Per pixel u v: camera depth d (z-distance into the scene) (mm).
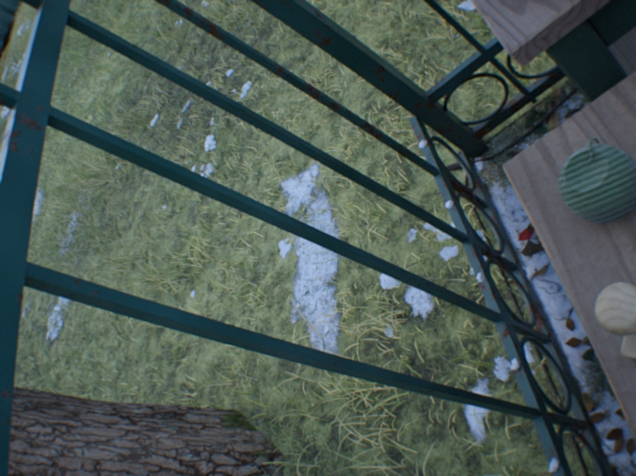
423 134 1401
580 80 487
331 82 2191
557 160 439
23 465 1279
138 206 2987
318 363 654
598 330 374
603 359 365
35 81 578
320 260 1898
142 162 642
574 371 1225
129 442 1498
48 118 572
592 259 394
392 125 1871
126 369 2514
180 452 1558
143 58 754
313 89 1086
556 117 1468
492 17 451
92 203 3191
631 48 800
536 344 1168
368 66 1312
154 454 1511
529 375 1031
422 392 778
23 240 465
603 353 367
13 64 6930
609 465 1069
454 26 1285
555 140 446
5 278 433
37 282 460
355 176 1002
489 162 1565
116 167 3273
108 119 3774
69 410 1509
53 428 1403
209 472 1575
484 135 1570
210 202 2494
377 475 1468
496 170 1551
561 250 413
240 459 1645
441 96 1438
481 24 1744
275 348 611
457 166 1626
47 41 626
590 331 378
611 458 1105
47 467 1315
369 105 1992
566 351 1253
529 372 1039
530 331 1166
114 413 1597
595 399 1171
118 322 2702
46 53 614
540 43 424
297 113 2236
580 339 1240
